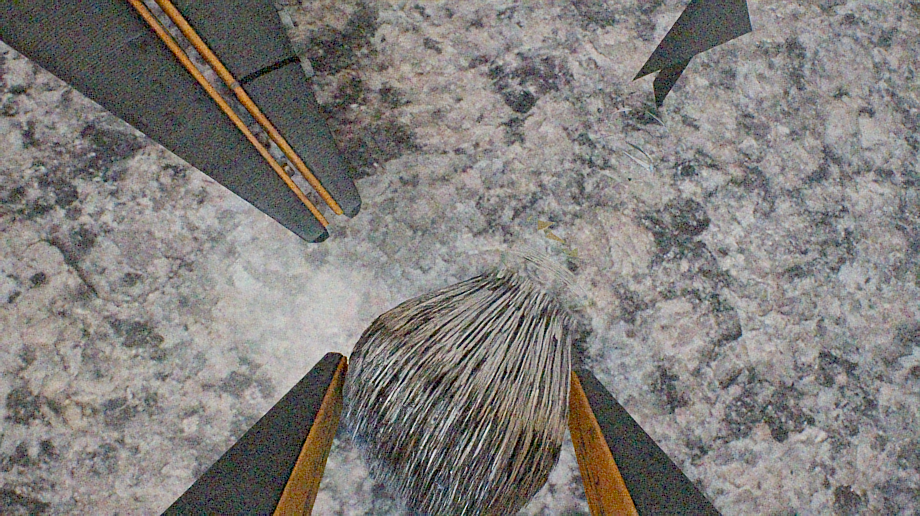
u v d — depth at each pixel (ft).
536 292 0.342
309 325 0.556
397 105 0.604
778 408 0.593
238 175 0.257
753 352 0.601
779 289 0.616
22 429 0.512
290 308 0.557
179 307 0.545
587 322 0.587
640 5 0.658
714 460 0.577
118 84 0.227
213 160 0.250
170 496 0.516
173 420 0.528
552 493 0.554
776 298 0.614
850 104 0.666
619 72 0.640
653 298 0.599
